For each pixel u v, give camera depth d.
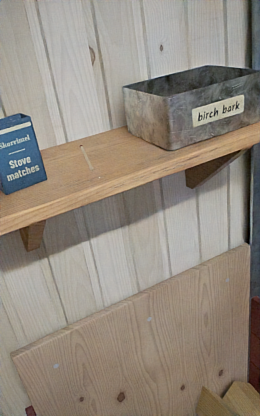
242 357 1.088
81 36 0.582
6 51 0.542
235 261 0.910
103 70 0.620
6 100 0.568
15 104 0.576
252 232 0.890
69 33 0.572
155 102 0.514
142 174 0.487
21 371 0.737
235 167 0.835
